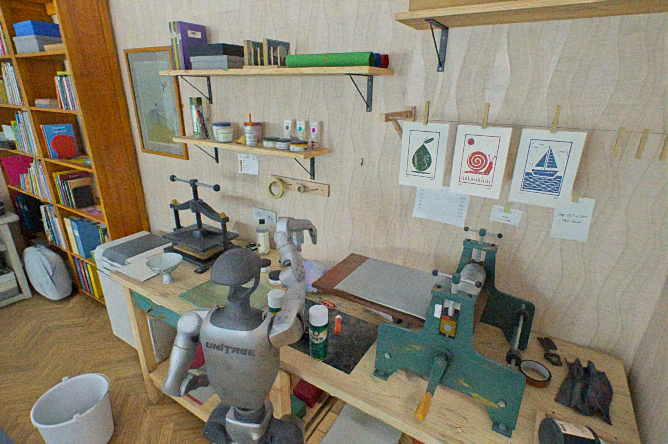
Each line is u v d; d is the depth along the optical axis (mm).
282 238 1142
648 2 821
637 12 924
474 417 982
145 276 1670
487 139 1016
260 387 974
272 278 1616
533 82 1115
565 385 1091
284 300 1018
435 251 1467
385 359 1102
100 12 2093
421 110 1326
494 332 1330
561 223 1188
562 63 1062
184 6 1808
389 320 1389
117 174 2363
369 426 1631
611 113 1036
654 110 985
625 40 974
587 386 1089
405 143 1150
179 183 2288
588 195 1126
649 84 975
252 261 914
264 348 927
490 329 1346
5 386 2109
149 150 2320
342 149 1560
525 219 1246
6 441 1778
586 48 1023
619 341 1202
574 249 1192
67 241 2861
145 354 1892
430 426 954
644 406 1026
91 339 2510
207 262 1731
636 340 1174
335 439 1568
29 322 2679
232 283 865
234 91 1798
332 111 1530
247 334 918
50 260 2834
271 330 942
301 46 1517
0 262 2998
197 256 1783
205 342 952
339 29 1403
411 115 1334
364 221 1611
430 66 1263
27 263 2885
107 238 2463
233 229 2031
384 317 1404
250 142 1612
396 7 1266
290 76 1592
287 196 1818
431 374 983
